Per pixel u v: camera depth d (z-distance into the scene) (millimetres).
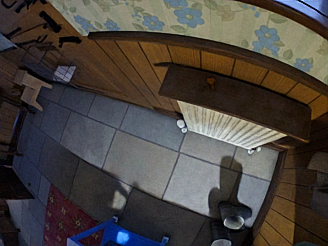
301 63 248
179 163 1205
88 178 1365
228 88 448
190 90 476
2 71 1342
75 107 1609
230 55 340
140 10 321
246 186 1028
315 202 271
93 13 365
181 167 1193
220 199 1056
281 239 491
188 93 476
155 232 1102
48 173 1512
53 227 1328
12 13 366
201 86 471
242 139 821
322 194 255
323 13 103
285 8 130
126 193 1245
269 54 290
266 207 855
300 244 254
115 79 936
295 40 206
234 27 272
